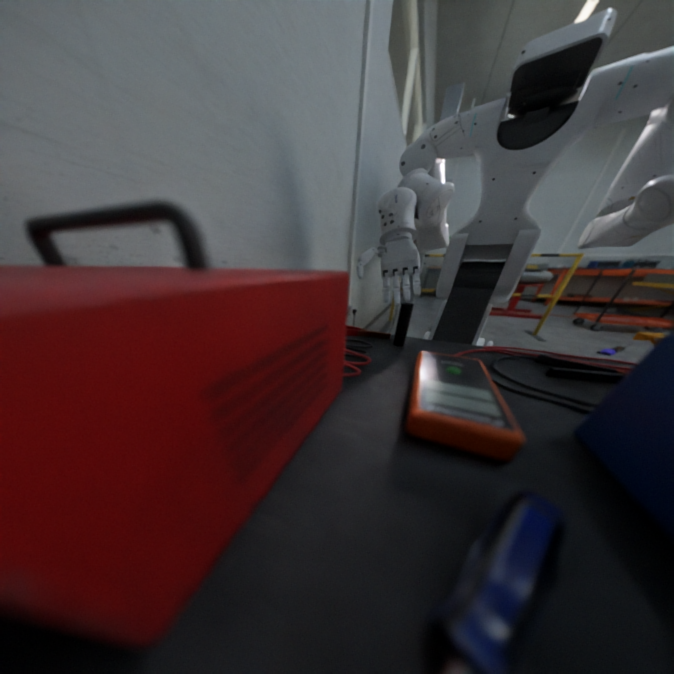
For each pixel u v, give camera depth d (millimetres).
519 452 201
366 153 1220
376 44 1024
